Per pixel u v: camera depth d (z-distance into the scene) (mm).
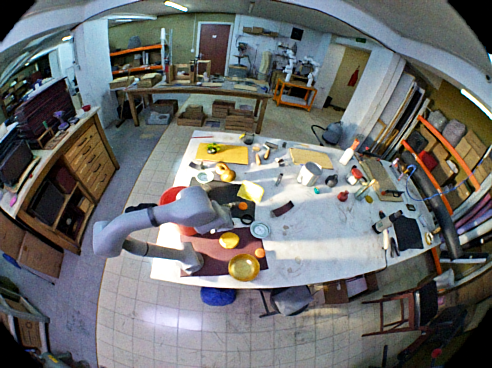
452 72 478
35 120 633
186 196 318
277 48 3533
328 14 1118
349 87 4215
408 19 478
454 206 1127
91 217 1448
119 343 681
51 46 1197
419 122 2148
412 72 1605
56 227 906
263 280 647
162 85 2145
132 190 1793
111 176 1857
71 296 804
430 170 1684
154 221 283
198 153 1103
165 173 2038
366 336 883
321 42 3143
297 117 3666
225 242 737
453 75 485
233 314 1116
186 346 844
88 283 981
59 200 970
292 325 1066
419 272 1351
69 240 1036
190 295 1181
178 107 3298
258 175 1060
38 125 685
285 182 1051
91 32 1125
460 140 1054
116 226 253
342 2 910
